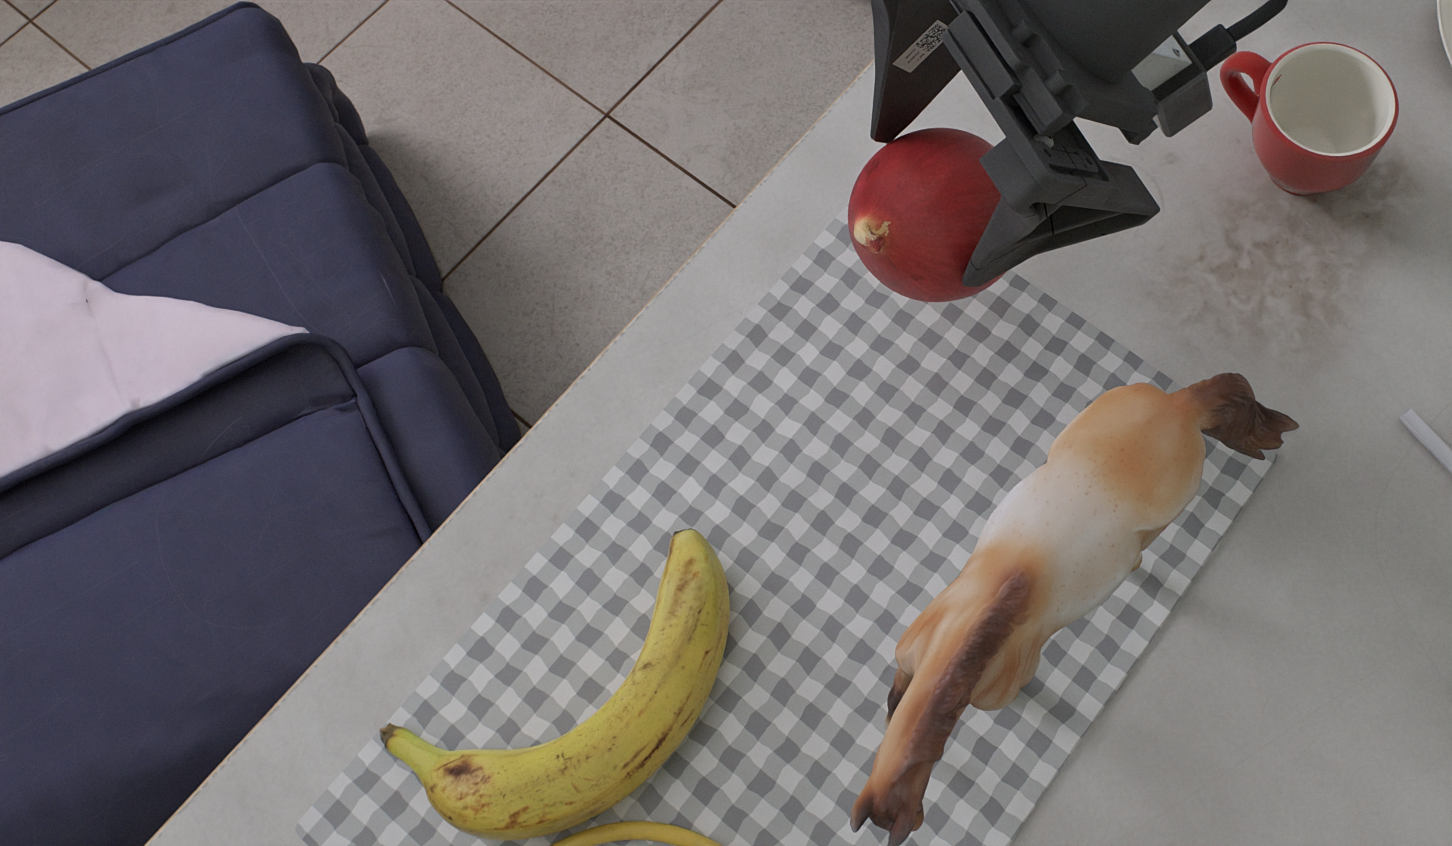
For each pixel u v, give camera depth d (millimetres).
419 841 511
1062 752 522
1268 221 613
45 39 1566
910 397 579
